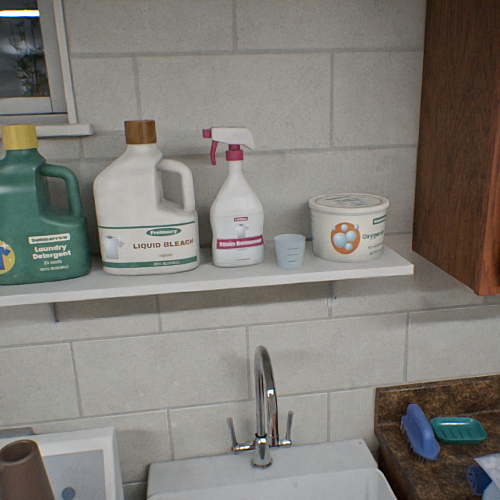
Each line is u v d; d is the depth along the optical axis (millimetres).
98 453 1062
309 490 1242
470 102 935
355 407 1340
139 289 933
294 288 1217
